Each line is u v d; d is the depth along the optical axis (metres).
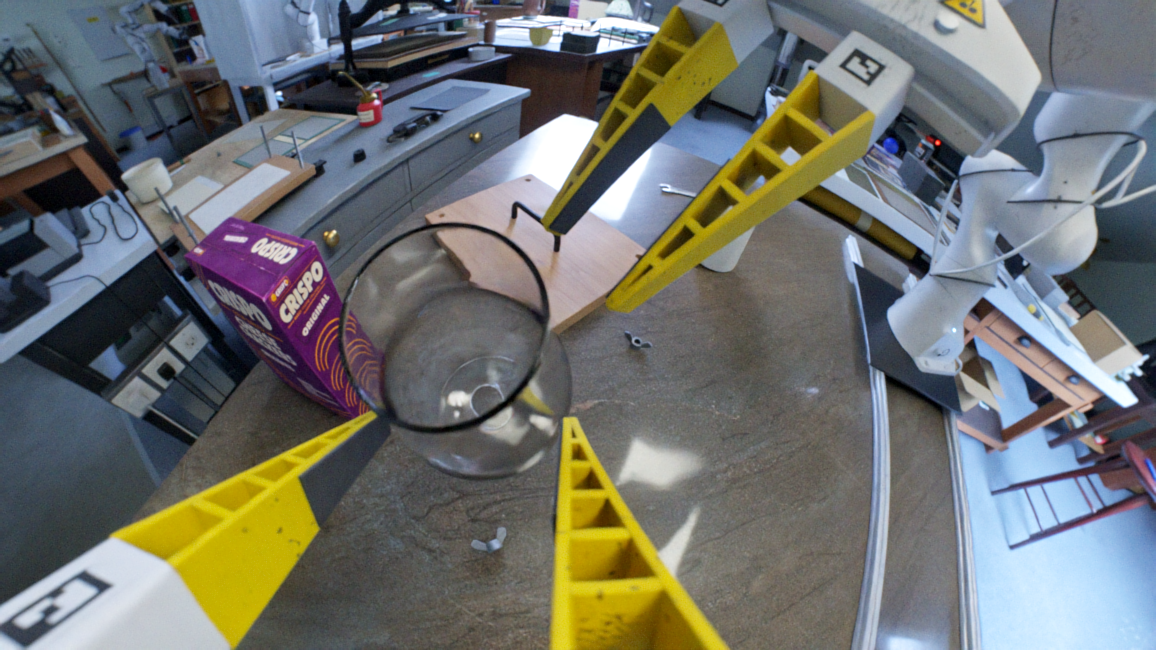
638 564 0.051
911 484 0.368
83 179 0.930
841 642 0.232
